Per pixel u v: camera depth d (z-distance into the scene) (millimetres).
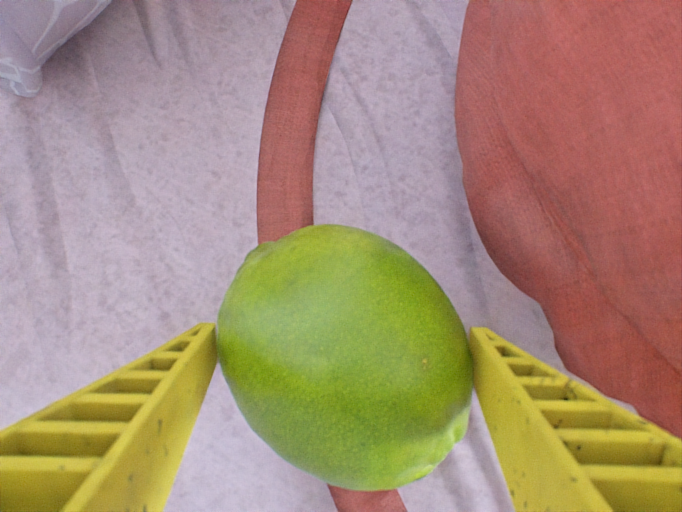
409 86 192
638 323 117
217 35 196
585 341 138
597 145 107
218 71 193
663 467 81
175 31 196
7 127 188
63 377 168
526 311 175
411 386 114
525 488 96
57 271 175
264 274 125
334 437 114
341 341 113
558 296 139
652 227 100
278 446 122
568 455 83
